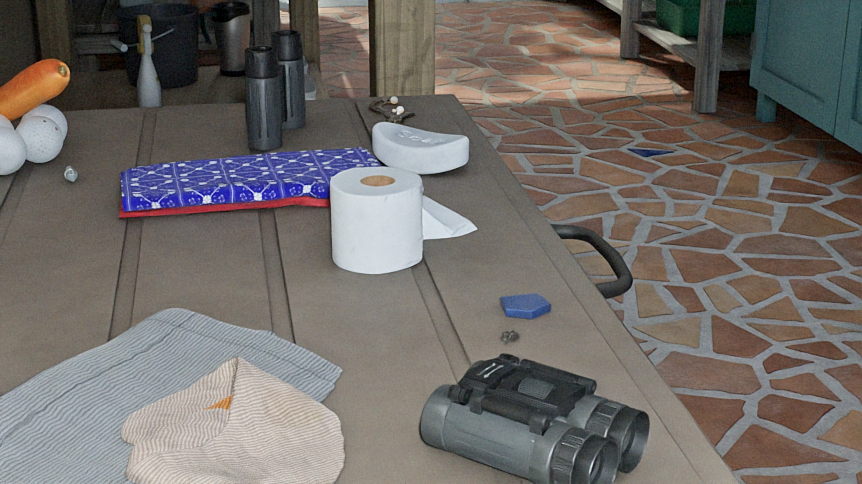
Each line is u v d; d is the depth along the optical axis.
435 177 1.094
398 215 0.882
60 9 2.981
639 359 0.773
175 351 0.751
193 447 0.643
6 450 0.647
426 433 0.655
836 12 2.788
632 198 2.725
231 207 1.009
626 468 0.647
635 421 0.655
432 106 1.312
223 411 0.672
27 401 0.680
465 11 4.678
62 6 2.979
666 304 2.203
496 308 0.837
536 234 0.973
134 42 2.846
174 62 2.870
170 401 0.698
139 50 2.657
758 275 2.322
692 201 2.707
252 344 0.757
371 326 0.810
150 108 1.316
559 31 4.350
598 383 0.737
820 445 1.755
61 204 1.028
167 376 0.728
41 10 2.974
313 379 0.732
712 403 1.865
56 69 1.118
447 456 0.661
